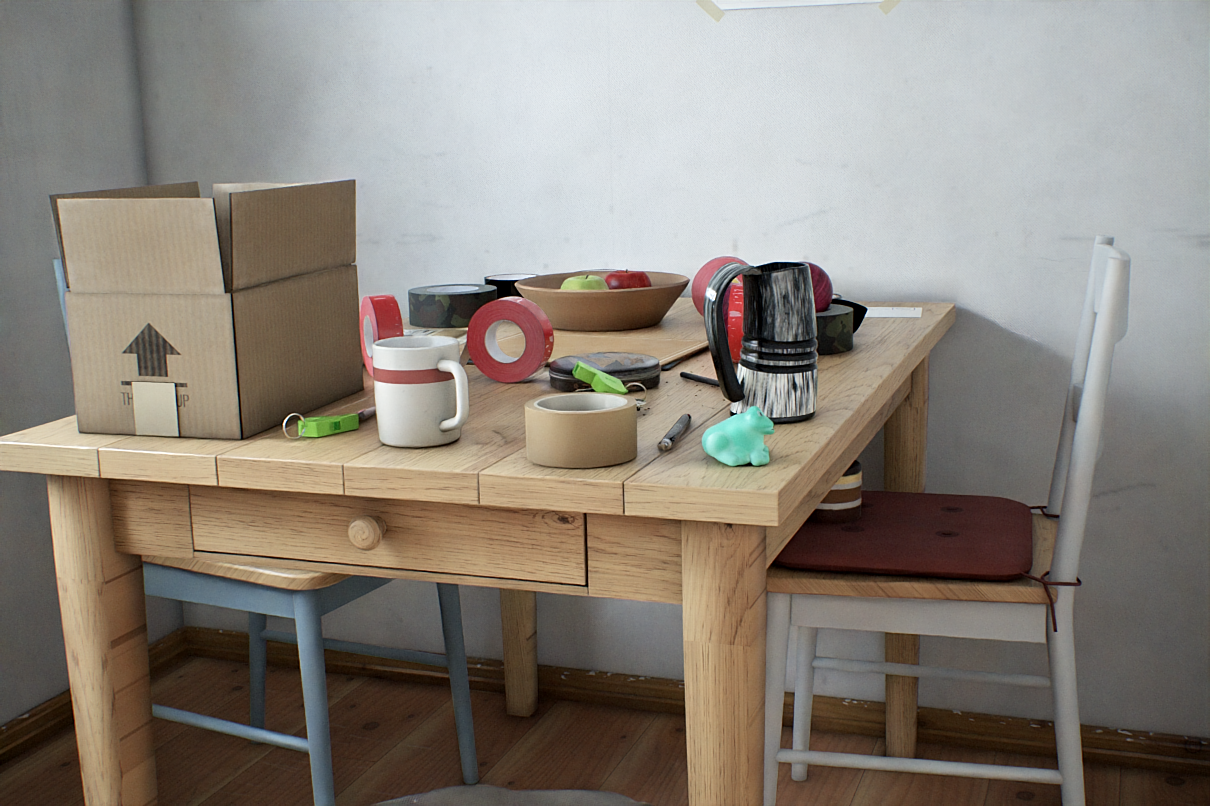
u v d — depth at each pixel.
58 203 1.429
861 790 2.294
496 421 1.491
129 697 1.540
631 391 1.625
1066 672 1.838
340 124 2.619
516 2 2.466
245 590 2.029
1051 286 2.264
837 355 1.837
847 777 2.340
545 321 1.694
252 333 1.439
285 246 1.491
